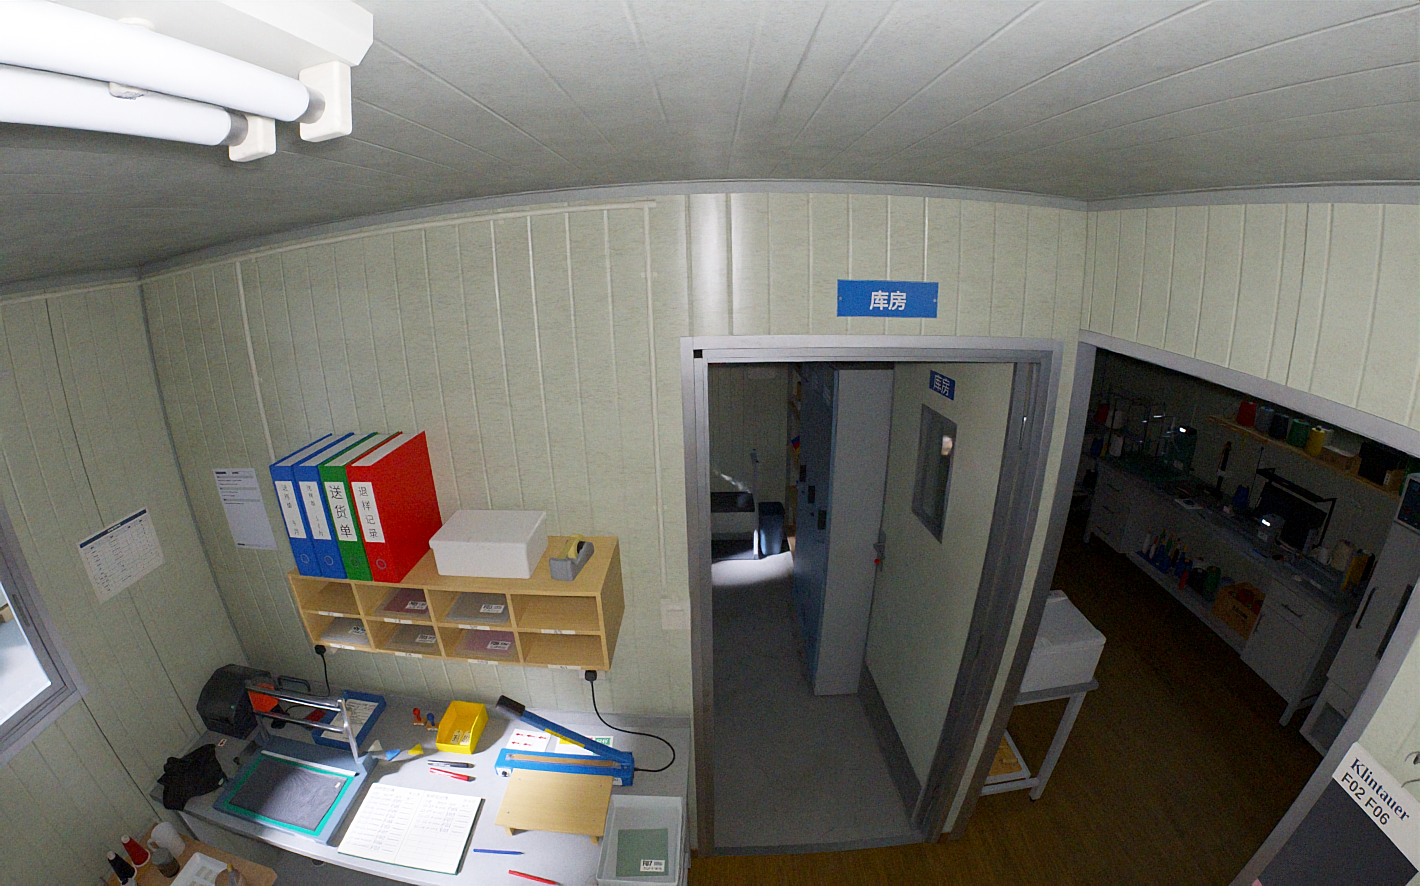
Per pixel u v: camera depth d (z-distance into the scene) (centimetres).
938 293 128.7
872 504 253.1
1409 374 42.2
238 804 121.4
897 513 233.4
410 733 163.1
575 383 139.8
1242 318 74.6
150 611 136.4
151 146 40.6
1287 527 243.2
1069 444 138.4
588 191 124.8
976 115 58.4
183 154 46.4
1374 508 188.0
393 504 128.3
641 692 170.0
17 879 66.2
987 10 30.8
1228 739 202.9
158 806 121.9
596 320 134.7
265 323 137.7
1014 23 32.1
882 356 134.2
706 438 142.7
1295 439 236.9
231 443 150.1
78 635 107.6
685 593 157.3
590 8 33.3
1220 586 288.4
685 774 151.3
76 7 13.1
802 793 227.8
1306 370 61.2
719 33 38.9
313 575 129.7
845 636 276.7
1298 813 51.7
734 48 42.3
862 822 209.1
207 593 163.1
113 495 126.1
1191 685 246.0
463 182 101.1
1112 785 200.1
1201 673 252.6
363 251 130.9
